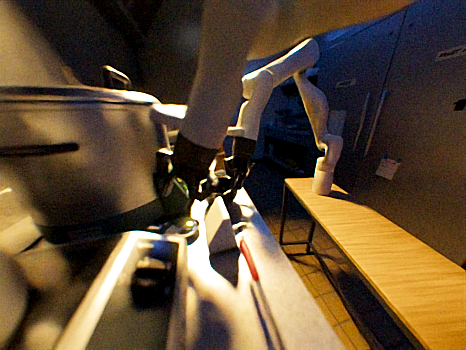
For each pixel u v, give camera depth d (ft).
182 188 1.390
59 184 0.910
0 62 1.576
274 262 0.997
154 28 5.510
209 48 0.562
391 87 3.340
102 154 0.960
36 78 1.918
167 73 6.095
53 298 0.536
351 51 4.068
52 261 0.679
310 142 6.033
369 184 4.049
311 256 4.285
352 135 4.332
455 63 2.492
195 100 0.671
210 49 0.561
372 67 3.643
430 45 2.726
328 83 4.887
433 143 2.840
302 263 4.093
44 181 0.888
